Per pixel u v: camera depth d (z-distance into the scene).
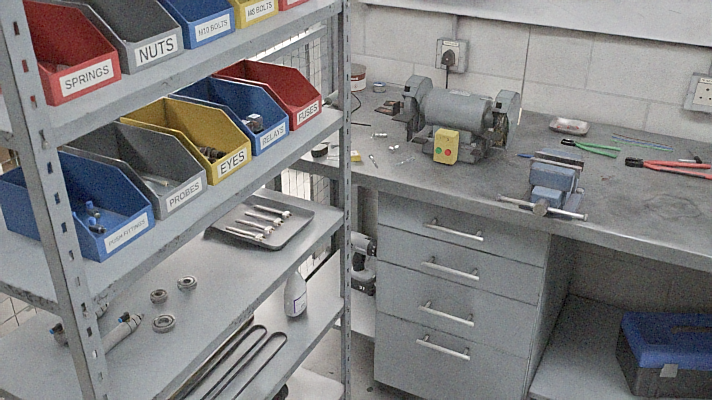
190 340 1.473
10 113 0.930
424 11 2.366
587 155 2.035
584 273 2.523
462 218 1.882
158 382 1.365
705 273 2.308
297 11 1.534
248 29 1.409
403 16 2.411
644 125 2.188
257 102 1.678
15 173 1.282
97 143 1.446
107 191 1.327
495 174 1.928
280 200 2.002
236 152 1.494
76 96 1.069
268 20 1.467
